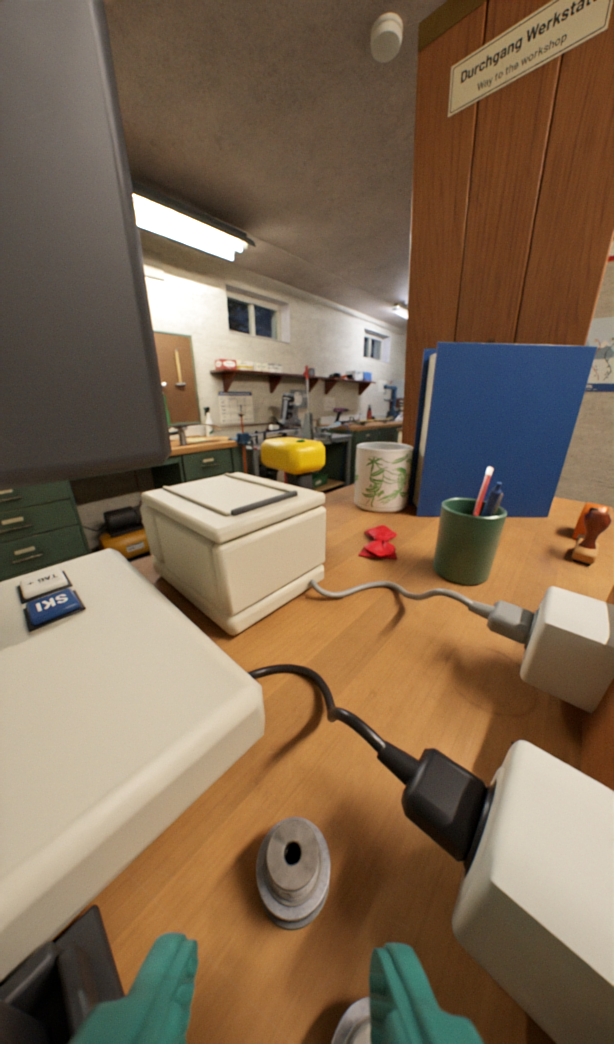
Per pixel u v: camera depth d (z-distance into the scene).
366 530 0.541
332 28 0.879
